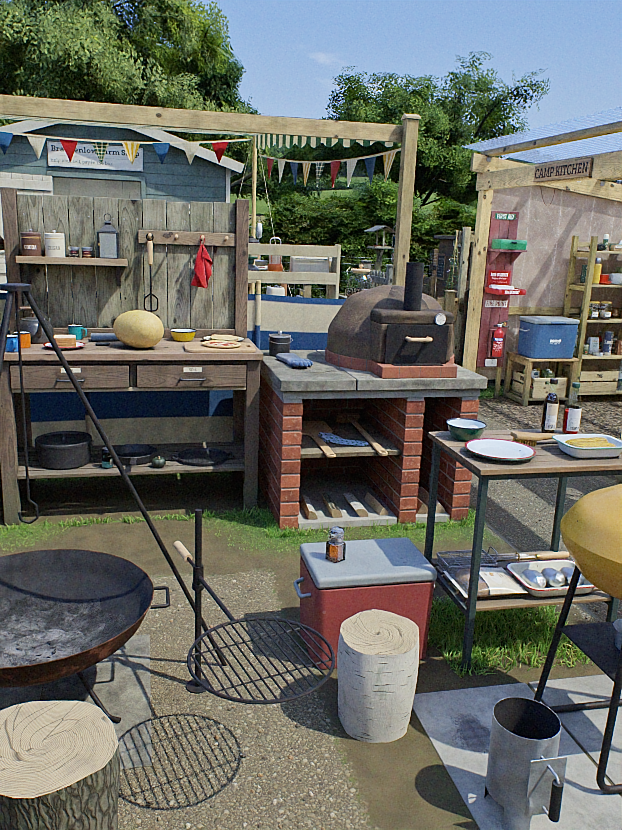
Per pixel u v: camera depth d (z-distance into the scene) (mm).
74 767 1518
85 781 1498
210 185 8804
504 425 5958
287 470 3625
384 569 2545
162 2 15425
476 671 2568
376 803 1978
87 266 3942
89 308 3997
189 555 2427
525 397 6634
